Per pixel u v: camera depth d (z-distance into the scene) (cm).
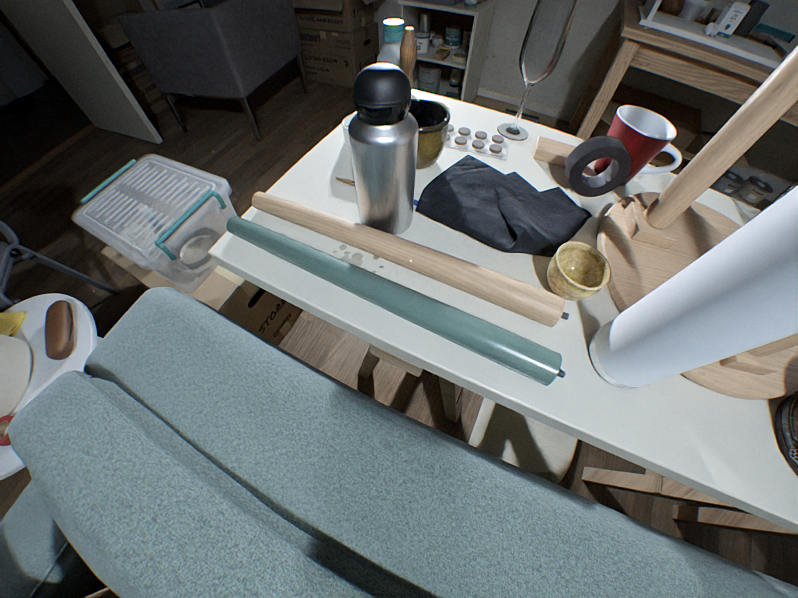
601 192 41.2
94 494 17.3
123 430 20.5
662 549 19.6
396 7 177.8
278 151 167.7
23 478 81.1
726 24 88.0
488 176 43.6
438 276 32.5
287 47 163.1
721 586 17.7
